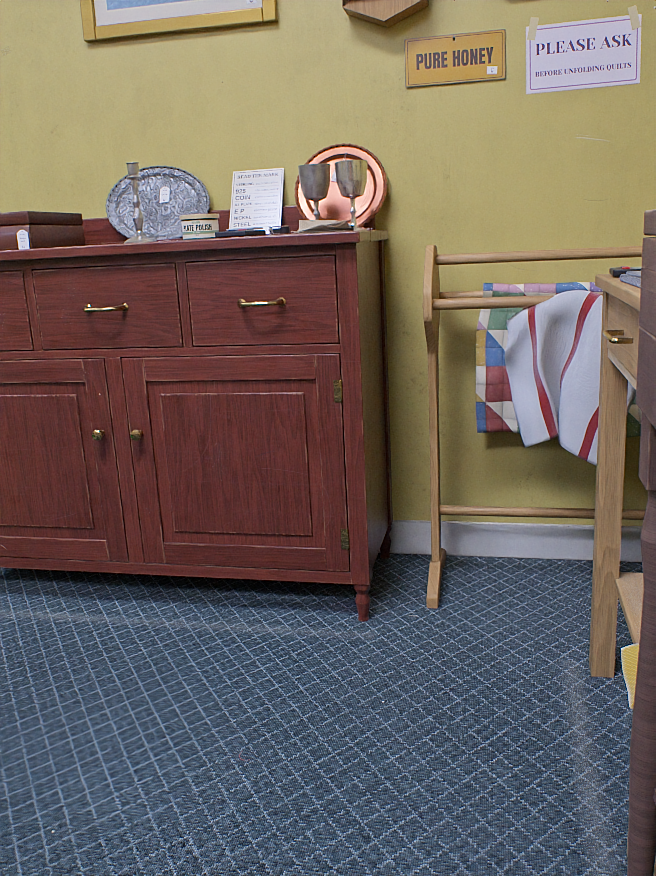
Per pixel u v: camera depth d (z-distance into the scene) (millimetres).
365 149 1976
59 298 1797
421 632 1789
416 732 1431
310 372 1715
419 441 2151
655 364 728
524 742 1386
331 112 1981
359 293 1664
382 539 2065
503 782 1288
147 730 1478
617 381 1419
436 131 1940
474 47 1869
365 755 1375
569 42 1827
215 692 1592
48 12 2067
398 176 1986
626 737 1384
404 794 1273
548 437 1720
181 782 1329
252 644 1775
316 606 1942
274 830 1210
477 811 1227
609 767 1309
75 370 1835
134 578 2161
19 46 2106
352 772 1333
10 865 1164
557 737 1395
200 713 1523
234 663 1699
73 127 2132
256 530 1843
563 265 1956
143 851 1180
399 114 1948
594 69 1830
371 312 1872
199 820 1239
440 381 2096
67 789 1325
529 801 1242
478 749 1374
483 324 1914
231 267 1692
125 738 1457
